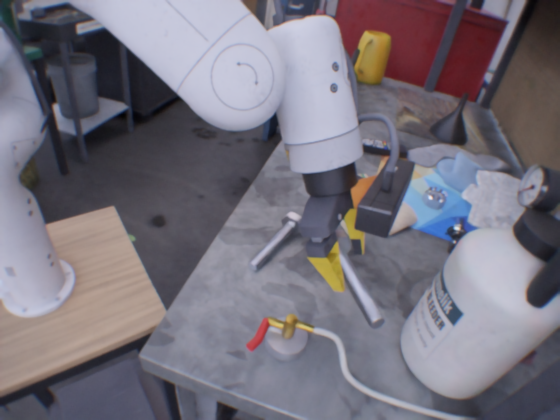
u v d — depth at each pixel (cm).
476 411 41.8
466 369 37.8
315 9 287.5
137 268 63.3
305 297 52.9
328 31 27.9
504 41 258.0
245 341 45.8
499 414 33.9
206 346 44.4
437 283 40.5
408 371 45.5
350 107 31.0
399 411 41.0
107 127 259.9
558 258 27.9
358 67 133.3
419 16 145.7
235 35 21.5
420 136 107.0
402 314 52.9
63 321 52.6
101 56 242.7
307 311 51.0
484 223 74.3
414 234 68.6
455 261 37.3
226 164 242.4
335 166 31.6
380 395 41.6
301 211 69.0
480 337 34.6
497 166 95.4
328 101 29.5
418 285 58.1
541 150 90.9
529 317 30.8
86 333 51.8
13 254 45.2
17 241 44.5
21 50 40.3
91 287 58.4
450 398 43.0
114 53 238.3
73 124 215.4
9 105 42.1
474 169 90.3
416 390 43.4
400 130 107.5
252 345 40.9
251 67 22.3
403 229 69.3
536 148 93.9
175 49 20.8
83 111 219.7
